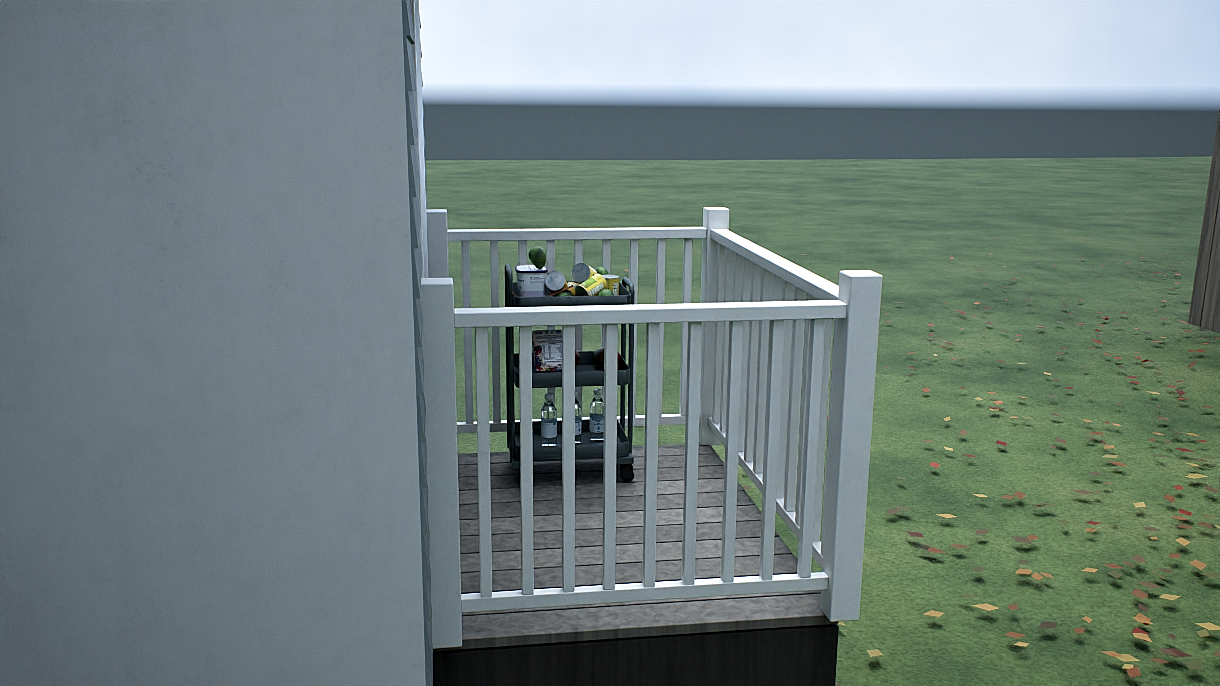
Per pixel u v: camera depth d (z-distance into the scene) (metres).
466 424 4.558
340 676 2.687
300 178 2.393
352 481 2.574
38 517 2.483
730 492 3.063
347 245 2.442
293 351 2.480
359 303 2.477
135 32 2.275
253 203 2.390
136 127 2.318
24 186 2.313
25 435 2.435
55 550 2.506
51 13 2.244
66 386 2.423
